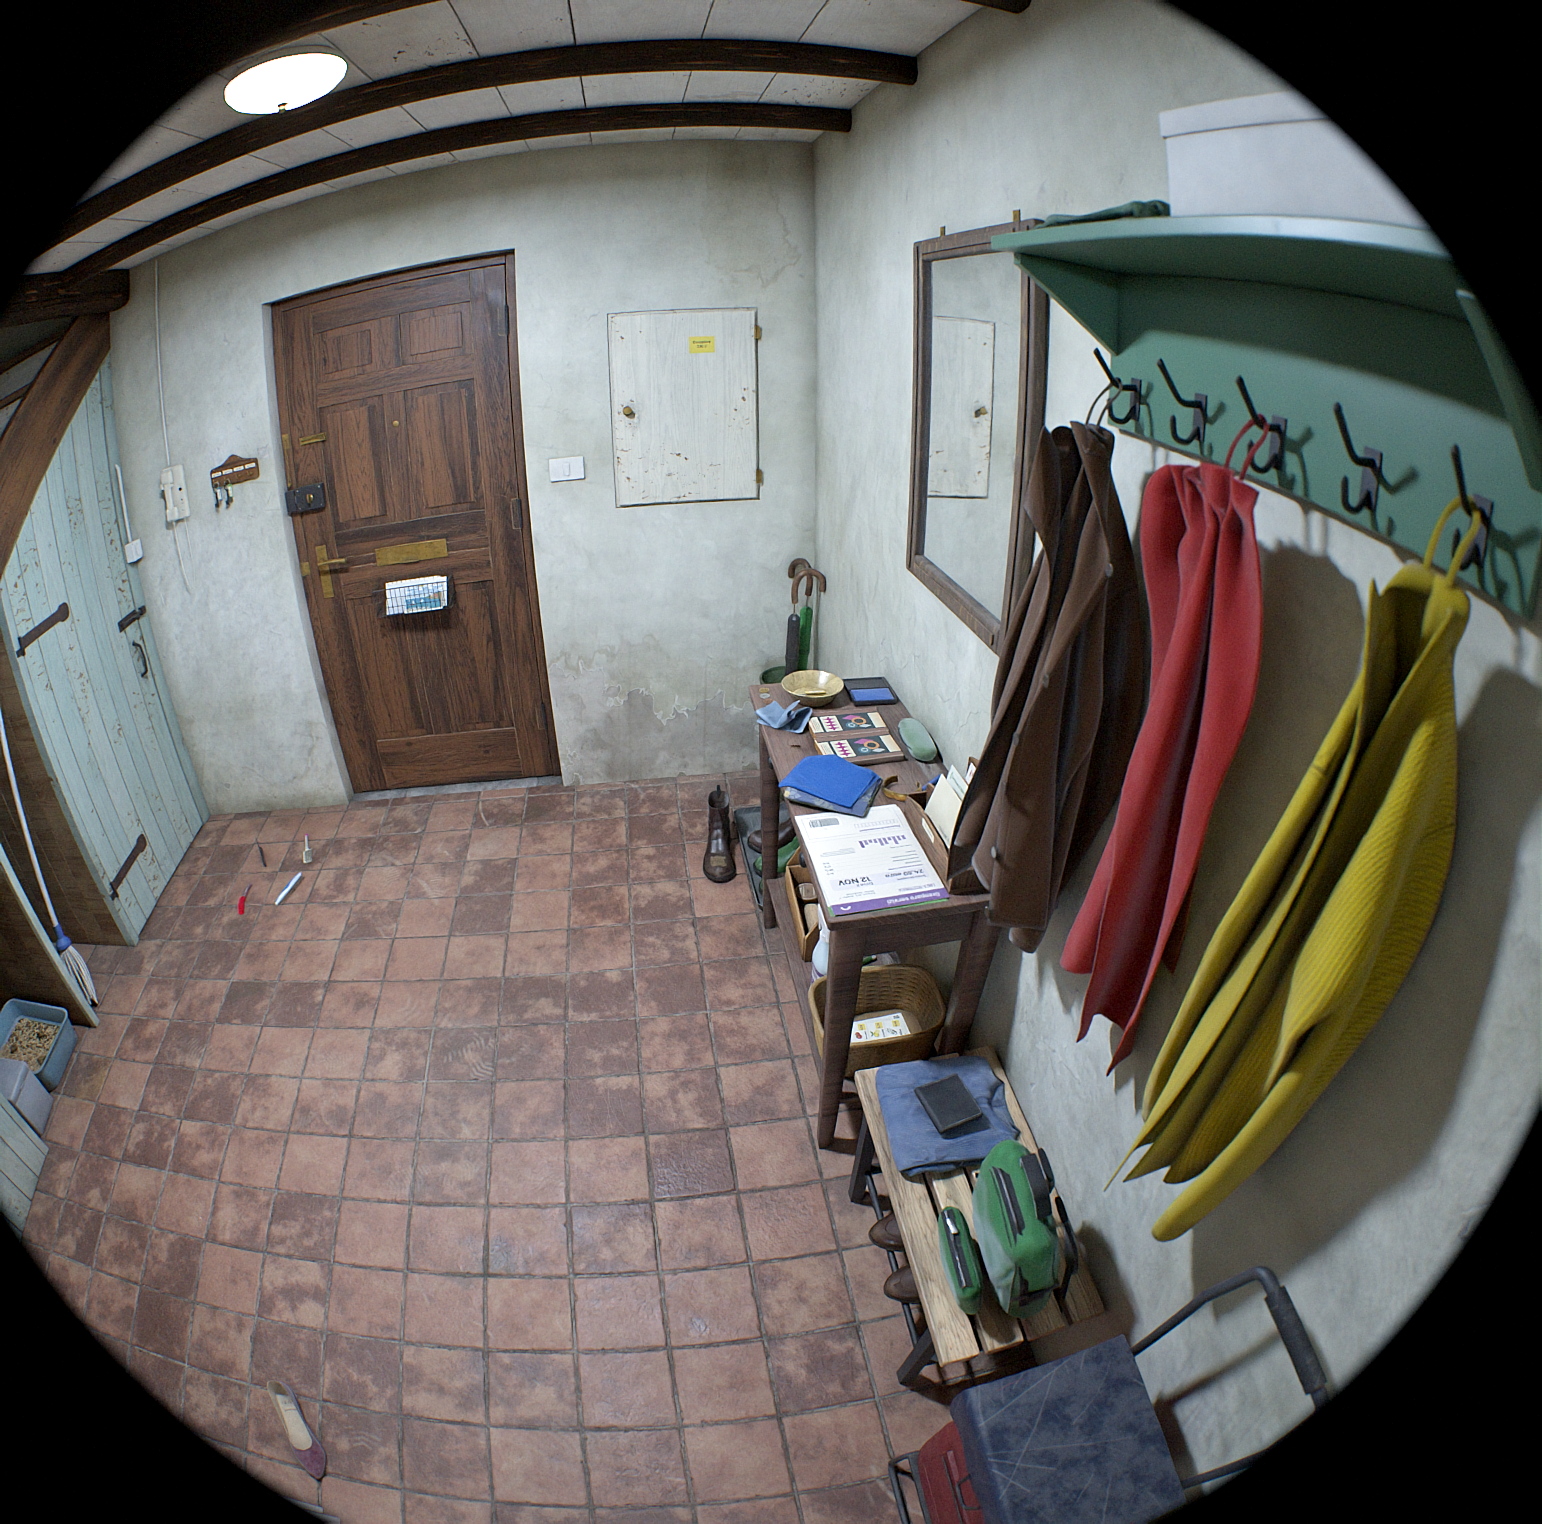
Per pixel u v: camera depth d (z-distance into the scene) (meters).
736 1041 2.071
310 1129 1.712
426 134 1.488
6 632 1.563
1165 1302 0.812
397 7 0.626
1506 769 0.382
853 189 1.760
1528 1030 0.329
